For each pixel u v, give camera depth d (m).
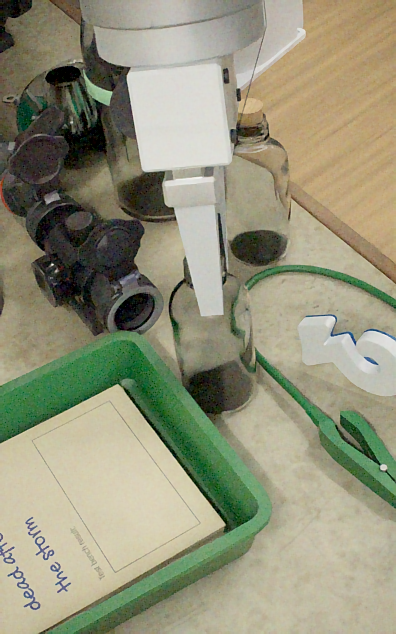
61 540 0.454
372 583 0.434
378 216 0.838
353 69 1.003
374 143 0.911
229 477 0.454
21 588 0.439
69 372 0.510
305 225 0.609
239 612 0.431
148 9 0.373
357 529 0.454
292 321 0.552
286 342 0.541
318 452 0.487
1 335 0.570
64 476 0.480
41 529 0.460
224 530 0.459
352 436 0.489
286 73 1.012
